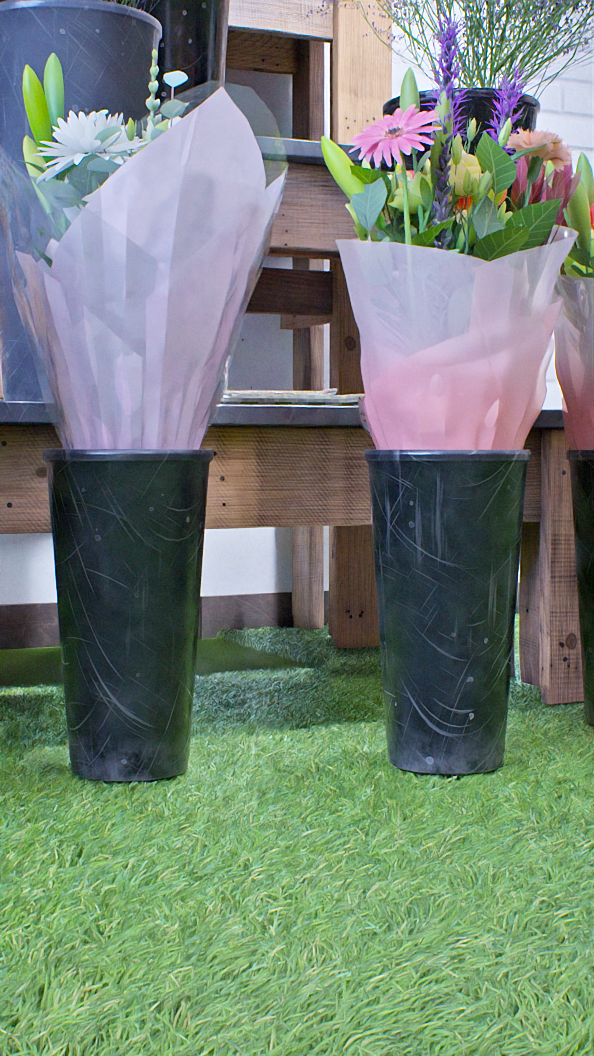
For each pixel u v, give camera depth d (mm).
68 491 1414
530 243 1501
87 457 1394
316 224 2073
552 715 1856
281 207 2050
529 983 913
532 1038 822
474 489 1430
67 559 1426
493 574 1449
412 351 1424
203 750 1624
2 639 2499
